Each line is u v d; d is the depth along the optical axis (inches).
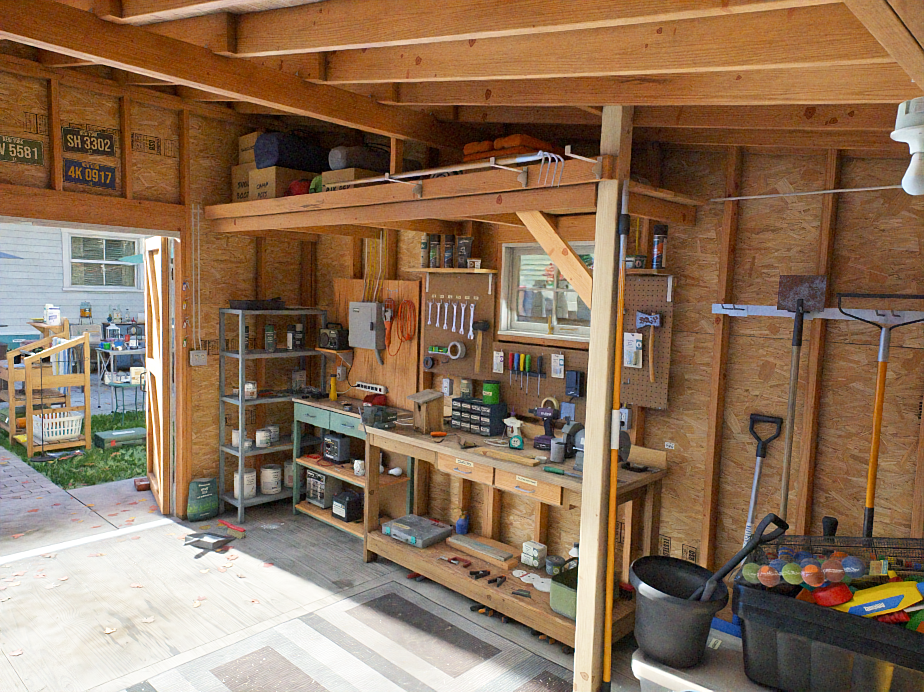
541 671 122.67
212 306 197.54
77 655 124.53
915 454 106.35
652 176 131.07
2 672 119.31
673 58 70.26
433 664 123.70
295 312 198.80
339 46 83.92
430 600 148.33
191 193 190.26
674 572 111.44
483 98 109.56
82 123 169.46
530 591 137.31
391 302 184.31
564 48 79.50
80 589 150.18
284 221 164.30
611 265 102.06
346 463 194.63
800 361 117.05
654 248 126.06
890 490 108.88
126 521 191.43
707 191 126.99
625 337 134.03
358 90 129.58
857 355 111.08
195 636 131.55
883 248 107.97
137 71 97.84
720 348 123.04
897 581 92.57
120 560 165.55
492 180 115.12
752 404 122.98
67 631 132.68
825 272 110.68
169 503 195.99
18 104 159.80
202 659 123.55
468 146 128.08
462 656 126.62
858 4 32.55
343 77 109.29
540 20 62.35
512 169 107.36
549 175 106.78
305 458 198.80
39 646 127.45
